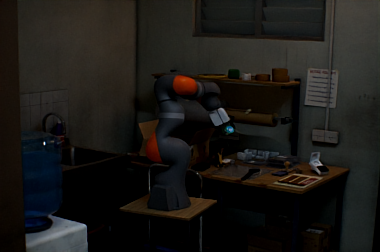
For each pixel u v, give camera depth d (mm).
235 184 3940
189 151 3663
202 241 4096
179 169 3645
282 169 4138
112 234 4454
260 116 4314
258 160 4457
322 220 4429
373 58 4056
